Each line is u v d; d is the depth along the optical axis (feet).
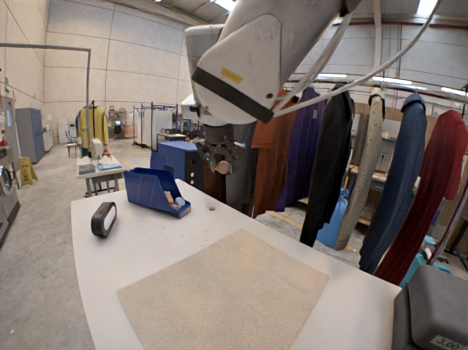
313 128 2.727
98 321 0.870
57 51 18.503
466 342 0.387
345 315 1.140
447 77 17.859
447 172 1.206
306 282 1.502
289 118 2.914
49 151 17.689
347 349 0.858
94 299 1.021
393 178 1.873
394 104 26.193
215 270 1.588
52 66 18.895
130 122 34.115
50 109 21.217
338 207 6.273
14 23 6.262
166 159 9.111
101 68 25.773
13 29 6.371
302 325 1.089
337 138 1.833
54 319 2.324
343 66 31.015
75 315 2.647
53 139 21.453
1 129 6.952
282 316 1.162
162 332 0.933
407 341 0.653
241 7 0.418
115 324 0.897
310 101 0.596
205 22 36.741
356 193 1.763
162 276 1.417
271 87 0.542
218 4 29.797
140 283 1.290
